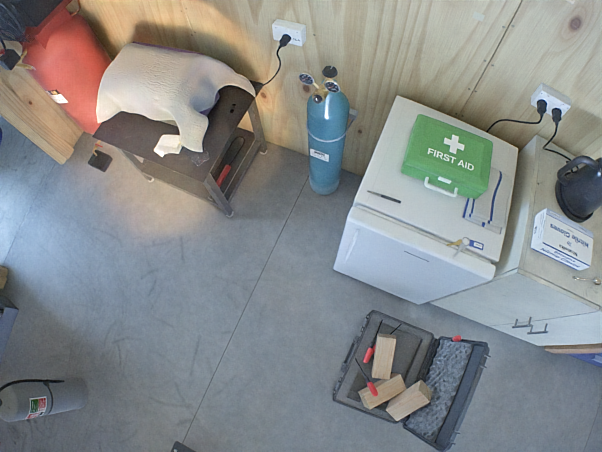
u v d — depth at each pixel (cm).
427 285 126.9
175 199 195.1
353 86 127.9
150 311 174.3
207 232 187.8
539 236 84.2
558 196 91.1
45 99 169.7
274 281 178.0
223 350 167.1
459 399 123.2
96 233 190.2
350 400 150.0
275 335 169.0
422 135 97.0
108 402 157.3
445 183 97.3
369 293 174.2
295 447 149.7
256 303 174.6
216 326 171.2
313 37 111.3
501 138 113.7
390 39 98.0
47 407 122.7
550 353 156.8
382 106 131.4
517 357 158.1
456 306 149.9
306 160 199.9
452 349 143.3
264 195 193.7
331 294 174.8
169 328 171.2
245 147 186.0
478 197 96.8
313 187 188.3
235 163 183.0
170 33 137.1
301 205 191.0
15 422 149.3
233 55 138.3
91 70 144.0
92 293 178.1
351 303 173.0
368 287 175.3
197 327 171.2
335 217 188.1
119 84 118.0
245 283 178.1
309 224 187.3
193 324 171.7
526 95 89.8
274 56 129.4
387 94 123.5
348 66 118.4
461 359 132.3
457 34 83.9
